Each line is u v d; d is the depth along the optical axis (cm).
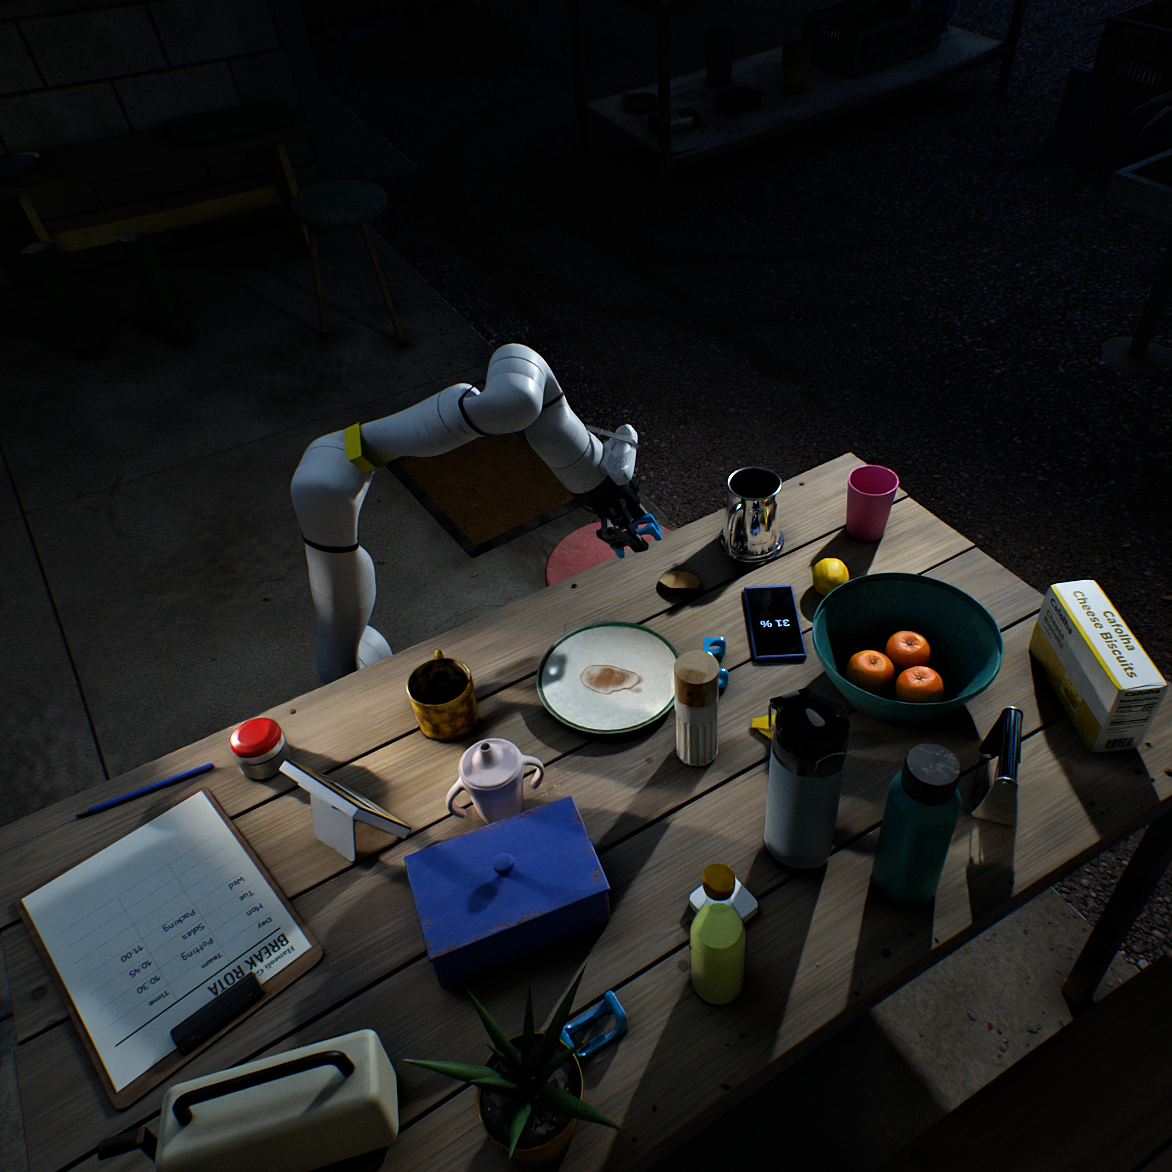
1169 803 130.5
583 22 599.9
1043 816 125.4
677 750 133.1
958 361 332.5
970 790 128.3
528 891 112.5
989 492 284.8
